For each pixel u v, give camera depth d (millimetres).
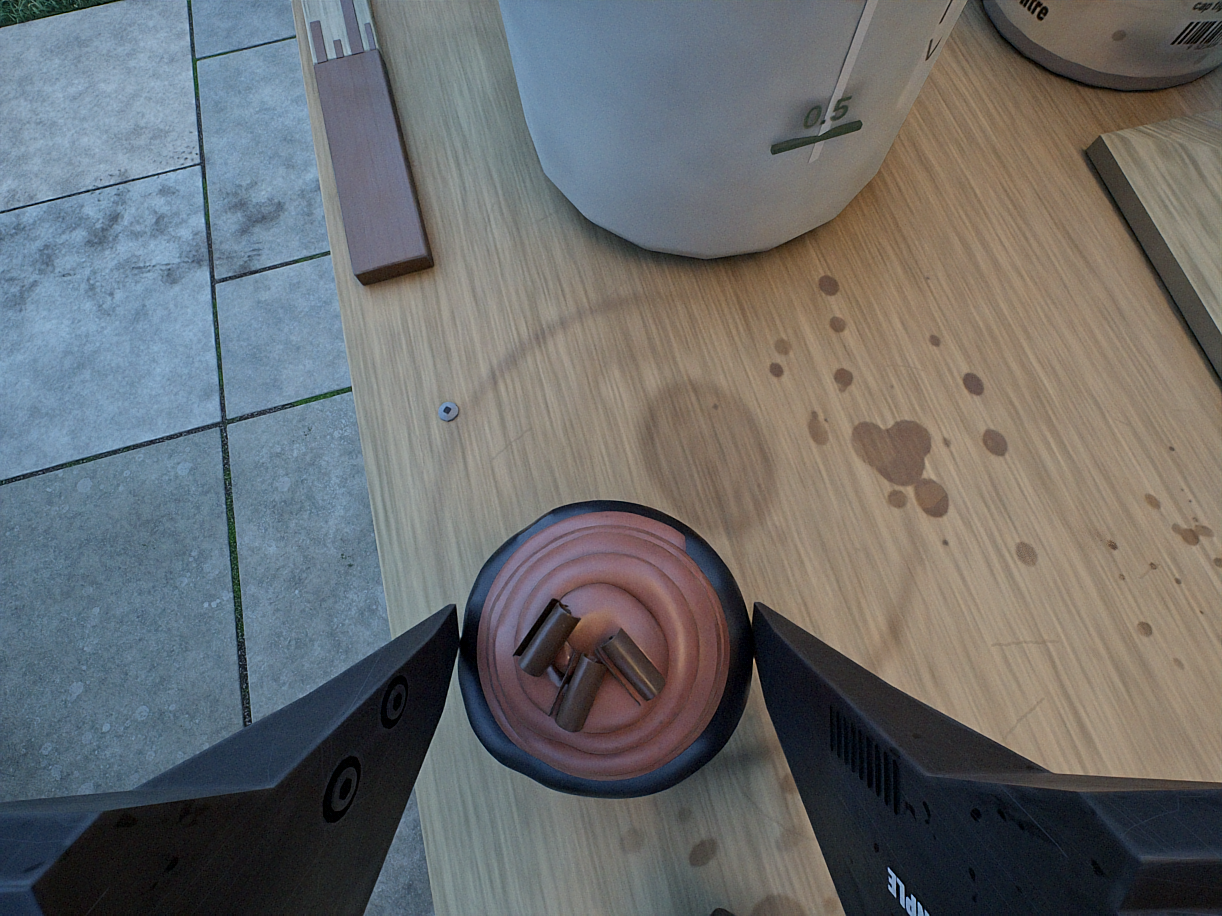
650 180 151
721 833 141
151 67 1204
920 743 73
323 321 1014
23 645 864
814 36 112
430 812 144
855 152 151
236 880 59
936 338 177
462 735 149
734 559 160
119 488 933
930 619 154
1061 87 206
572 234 193
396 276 190
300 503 916
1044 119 202
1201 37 184
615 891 138
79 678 848
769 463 168
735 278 187
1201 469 164
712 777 145
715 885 138
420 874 762
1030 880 53
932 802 66
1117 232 188
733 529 163
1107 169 190
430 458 172
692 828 142
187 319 1022
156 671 848
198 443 952
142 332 1016
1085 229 188
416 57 219
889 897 75
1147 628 151
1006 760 70
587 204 175
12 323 1029
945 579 157
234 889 59
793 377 176
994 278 184
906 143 201
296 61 1197
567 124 149
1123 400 171
